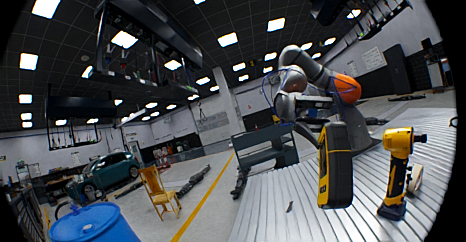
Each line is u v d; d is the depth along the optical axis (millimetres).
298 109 438
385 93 3791
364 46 4202
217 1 2547
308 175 690
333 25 4268
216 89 10584
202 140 12059
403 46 1689
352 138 634
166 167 6406
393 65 2517
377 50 3393
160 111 11274
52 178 3050
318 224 338
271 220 462
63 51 1511
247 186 859
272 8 3134
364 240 153
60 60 1629
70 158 4739
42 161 2693
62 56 1595
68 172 4294
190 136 12371
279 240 339
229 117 6468
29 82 1003
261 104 10949
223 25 3563
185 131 12472
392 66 2597
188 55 2889
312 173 690
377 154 462
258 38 4811
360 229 196
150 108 9332
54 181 2941
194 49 3130
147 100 7549
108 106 4163
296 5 3023
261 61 7408
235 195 1965
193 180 3151
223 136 11638
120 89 4880
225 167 3920
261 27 4084
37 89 1478
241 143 1748
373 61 3981
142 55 3562
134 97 6332
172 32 2163
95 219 344
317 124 370
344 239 206
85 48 1992
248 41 4885
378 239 114
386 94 3732
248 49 5572
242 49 5439
